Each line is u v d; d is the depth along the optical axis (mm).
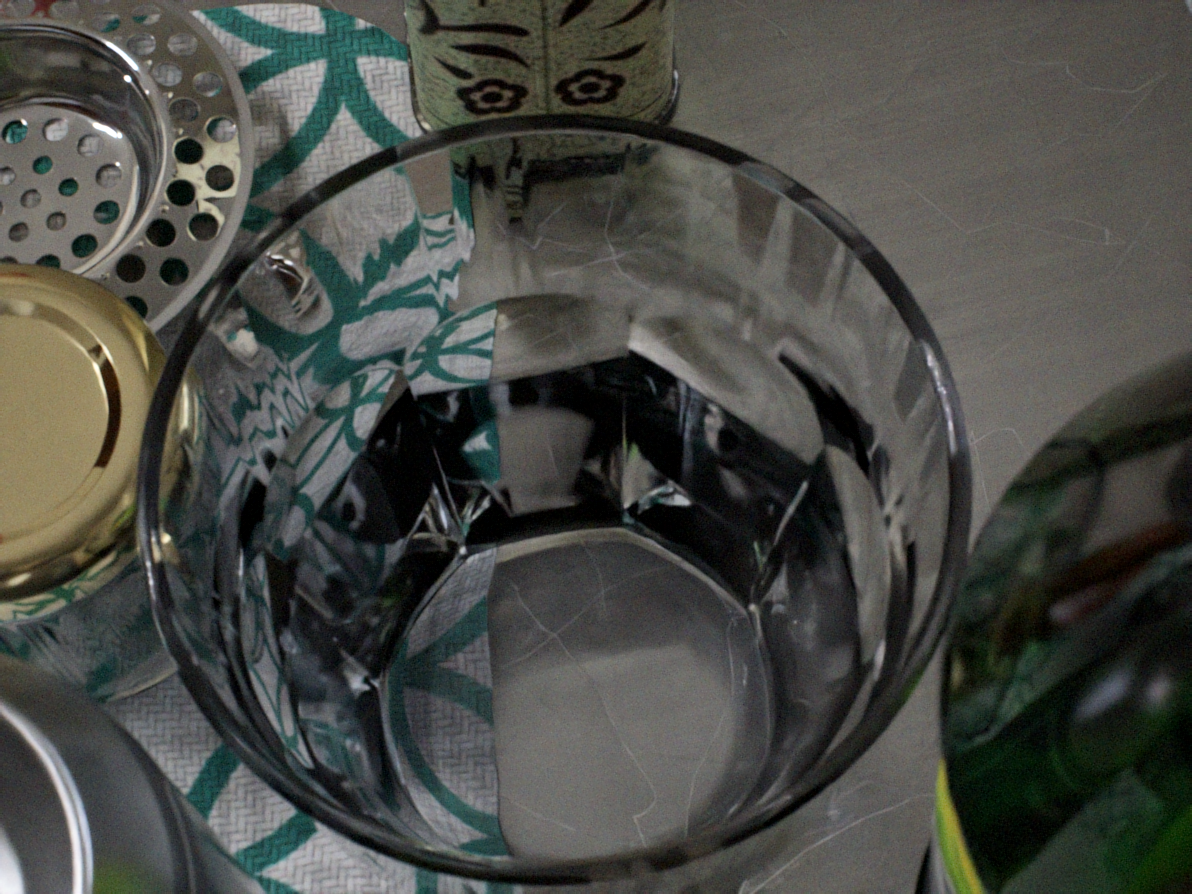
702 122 400
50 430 328
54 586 322
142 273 394
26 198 400
